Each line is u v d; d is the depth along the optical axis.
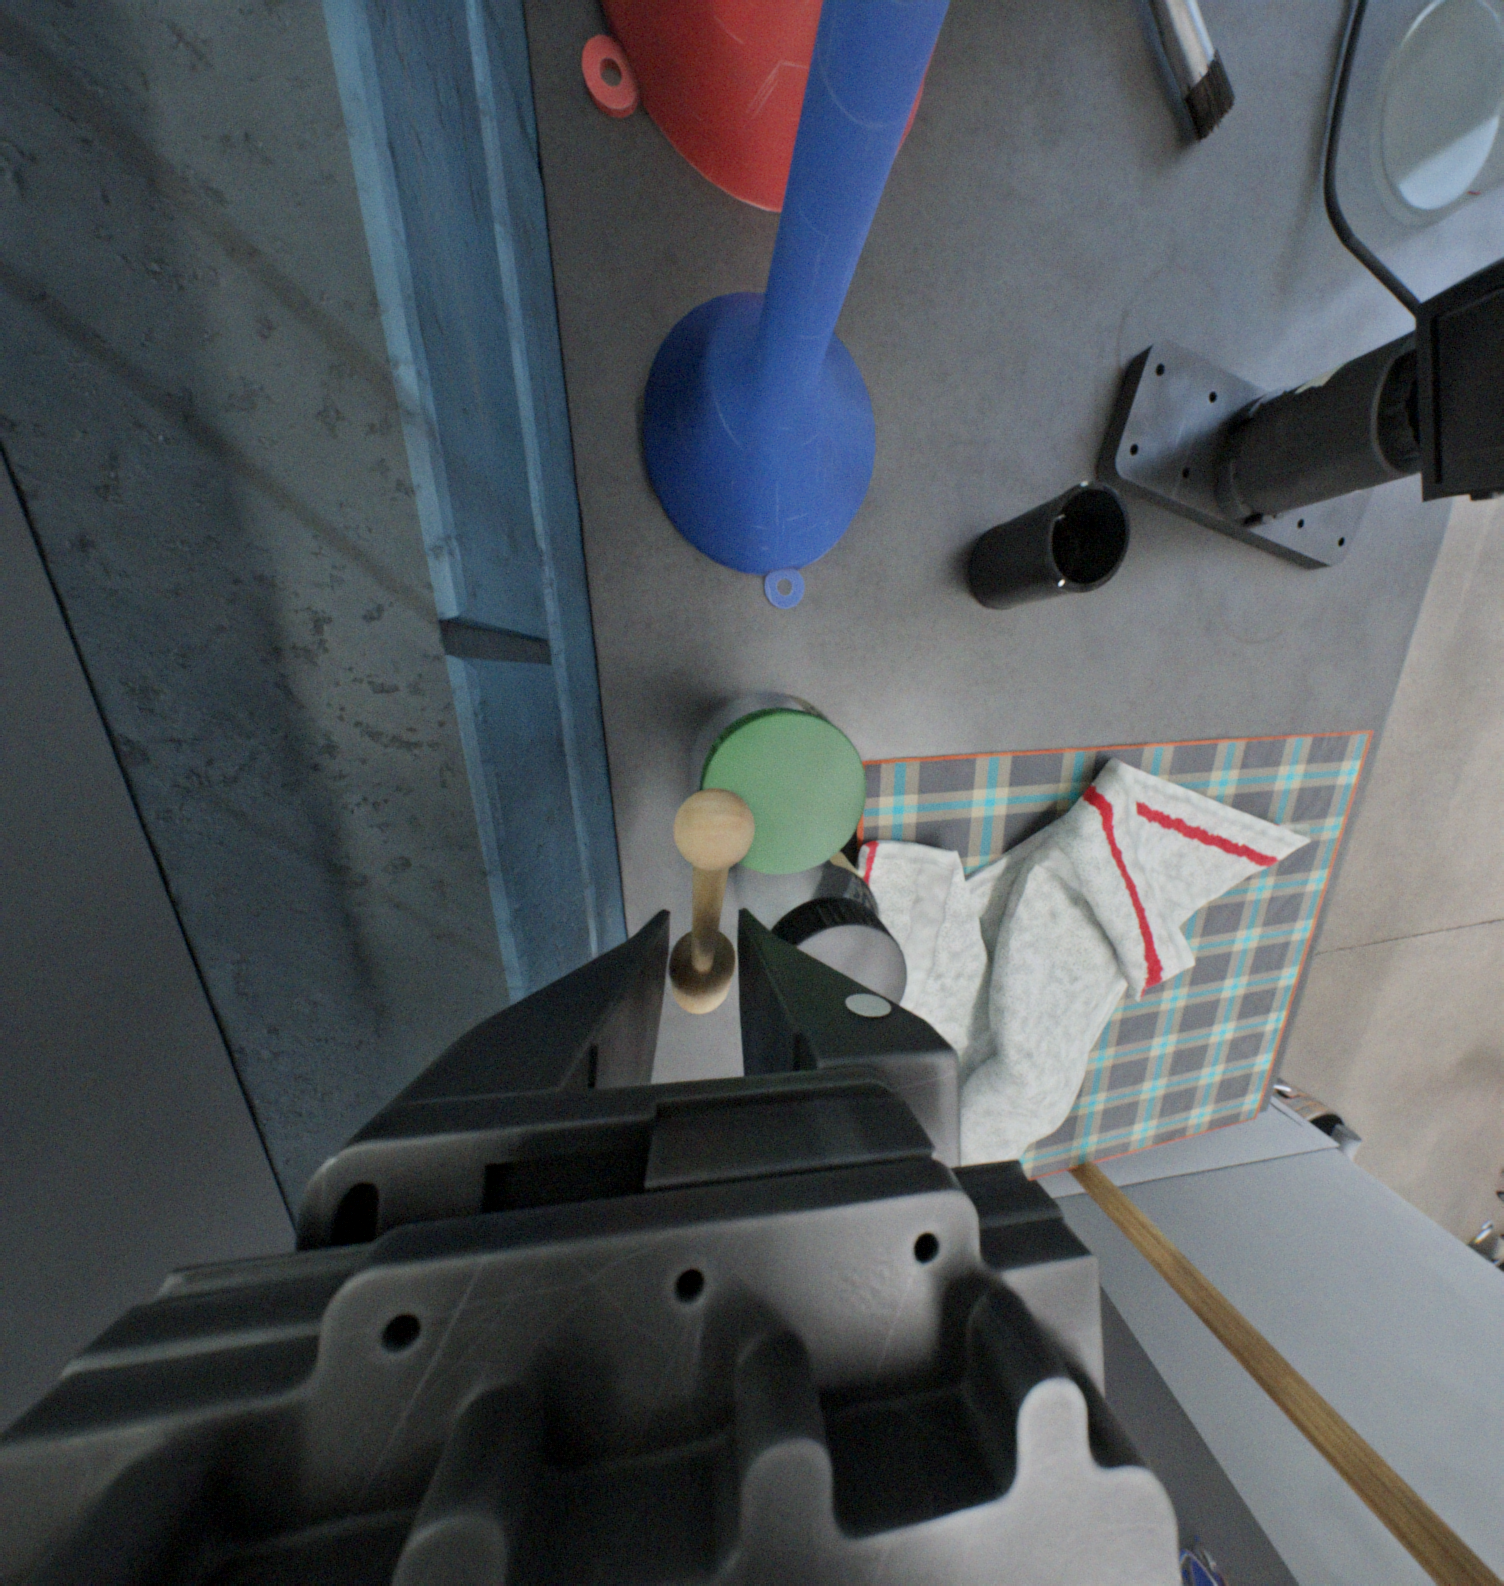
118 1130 0.082
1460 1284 0.536
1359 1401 0.433
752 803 0.133
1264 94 0.210
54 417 0.074
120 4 0.066
